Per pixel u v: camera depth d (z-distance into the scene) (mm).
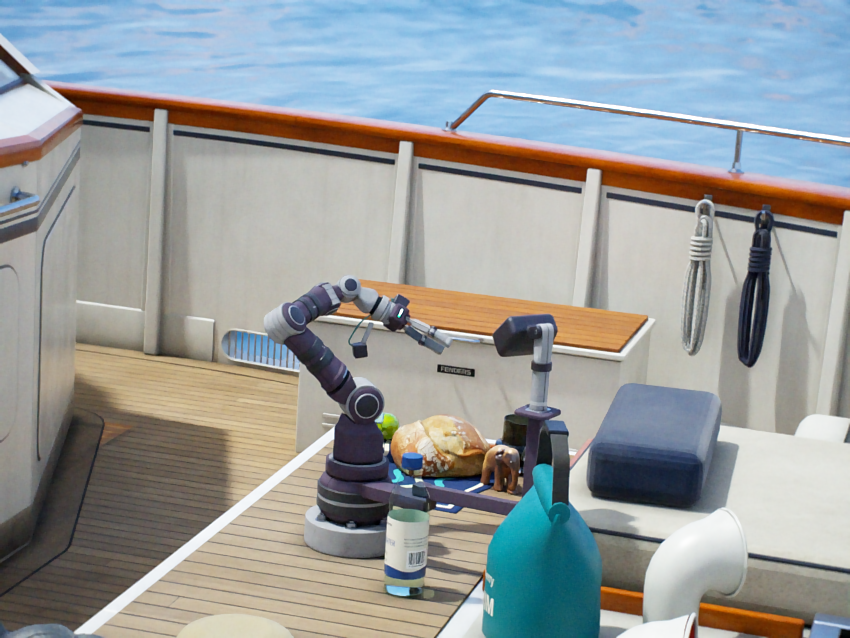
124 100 7000
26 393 5108
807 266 5994
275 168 6889
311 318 3527
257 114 6855
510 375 5815
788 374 6082
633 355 5910
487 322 5924
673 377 6313
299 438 6036
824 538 3416
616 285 6372
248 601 3296
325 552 3530
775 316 6080
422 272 6716
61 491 5659
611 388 5740
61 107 5964
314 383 5987
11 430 5054
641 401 3793
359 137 6729
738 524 3167
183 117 6967
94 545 5264
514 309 6103
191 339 7123
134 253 7128
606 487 3523
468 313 6011
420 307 6046
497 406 5845
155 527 5426
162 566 3439
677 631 2725
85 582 5009
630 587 3412
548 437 3215
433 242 6678
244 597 3312
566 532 3072
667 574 3154
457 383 5864
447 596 3376
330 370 3488
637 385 3905
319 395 5990
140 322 7169
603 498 3543
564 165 6395
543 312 6090
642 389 3878
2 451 5022
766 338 6108
